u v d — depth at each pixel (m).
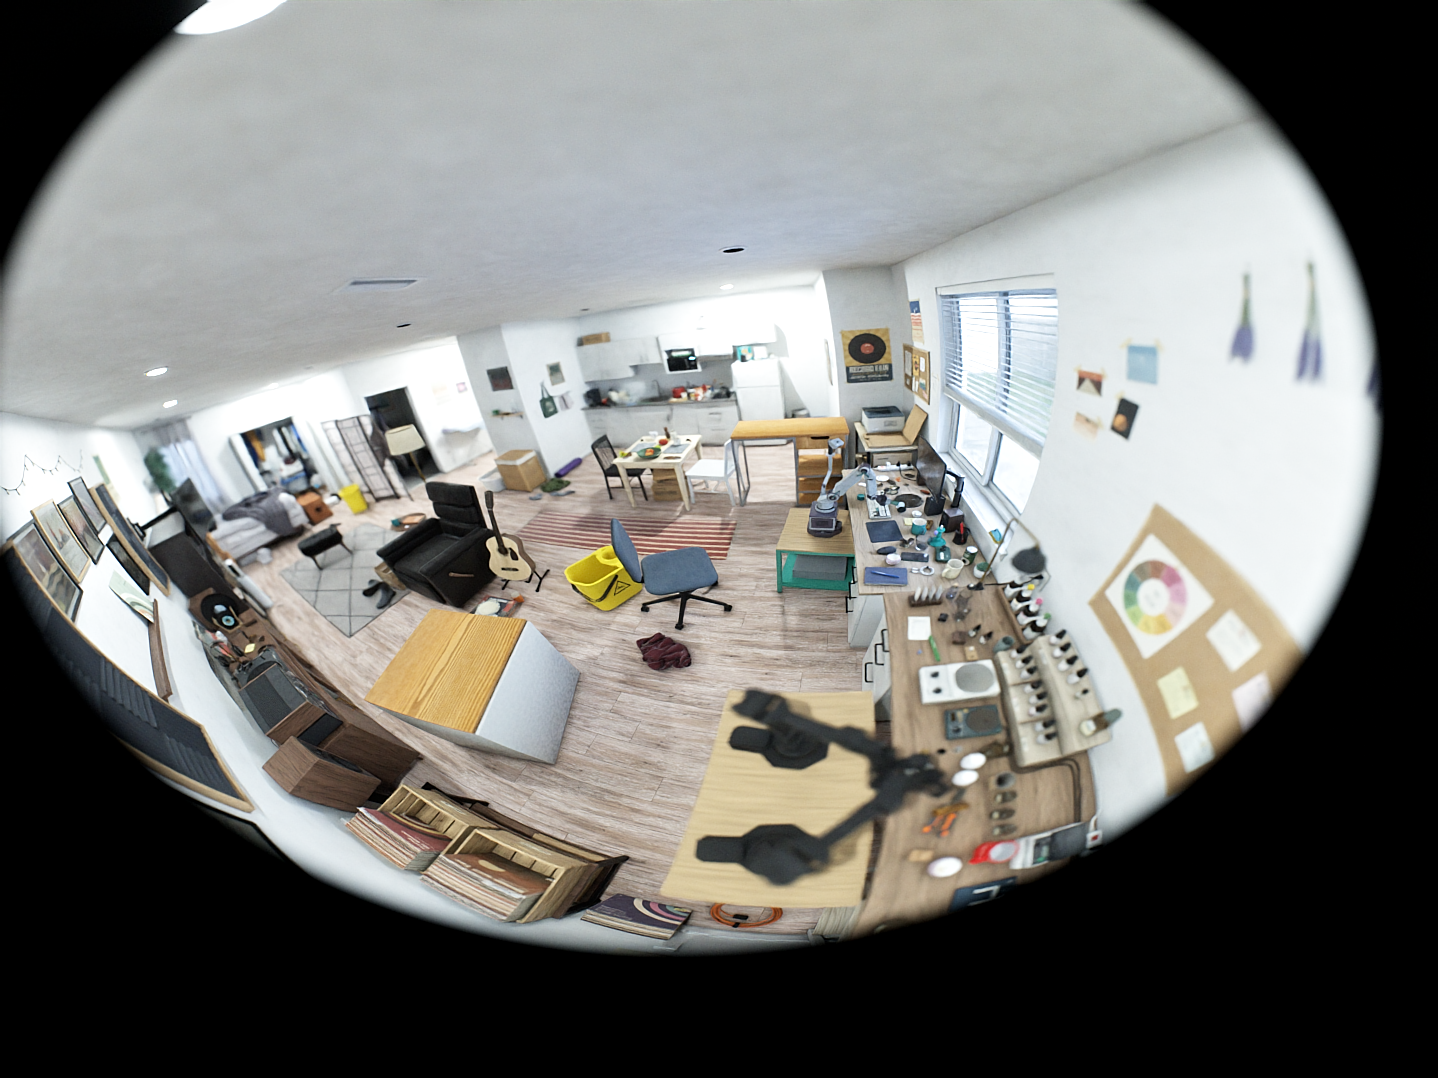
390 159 0.344
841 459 3.450
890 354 3.136
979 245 1.223
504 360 4.435
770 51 0.234
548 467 4.959
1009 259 1.027
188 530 1.373
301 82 0.104
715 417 5.278
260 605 1.852
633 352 5.524
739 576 2.529
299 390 4.684
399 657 1.078
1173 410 0.399
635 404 5.592
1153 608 0.314
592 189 0.707
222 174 0.163
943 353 2.102
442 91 0.228
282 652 0.926
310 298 0.886
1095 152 0.294
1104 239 0.498
